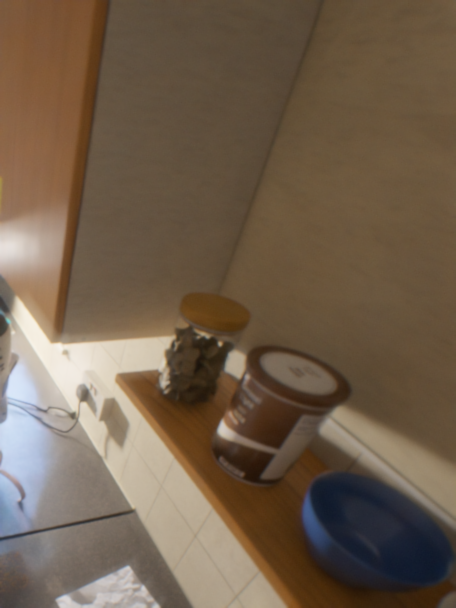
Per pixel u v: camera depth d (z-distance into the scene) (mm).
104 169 537
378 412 486
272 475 512
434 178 389
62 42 495
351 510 463
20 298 835
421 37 373
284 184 560
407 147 406
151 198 579
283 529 476
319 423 451
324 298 534
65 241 595
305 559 445
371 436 499
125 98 483
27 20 585
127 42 443
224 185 590
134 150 529
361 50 428
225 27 453
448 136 370
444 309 402
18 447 1306
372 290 471
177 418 630
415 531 416
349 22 433
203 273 688
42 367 1658
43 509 1127
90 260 623
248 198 613
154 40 448
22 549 1029
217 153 555
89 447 1319
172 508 965
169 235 625
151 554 1030
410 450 455
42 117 594
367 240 466
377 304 468
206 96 501
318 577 427
